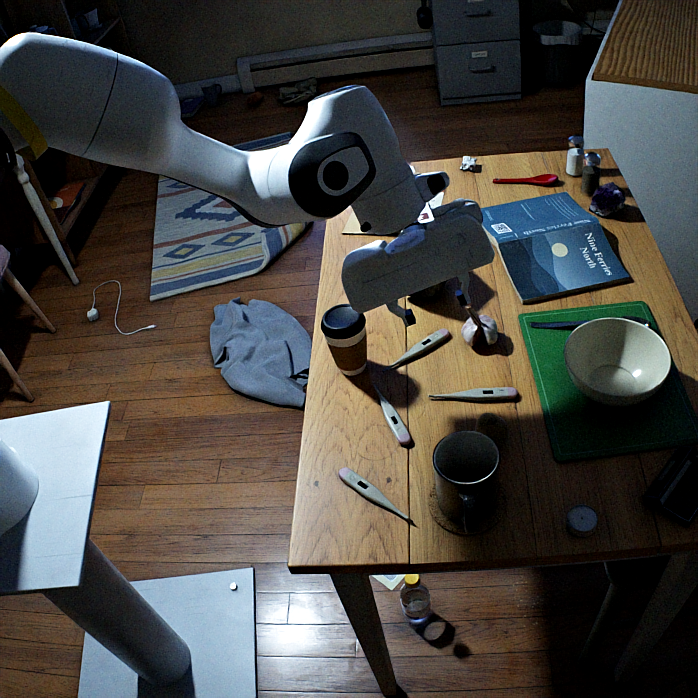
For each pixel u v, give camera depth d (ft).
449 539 2.665
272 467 6.094
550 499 2.706
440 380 3.267
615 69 5.124
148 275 8.559
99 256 9.114
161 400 6.928
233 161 2.585
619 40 5.566
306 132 2.408
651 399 2.936
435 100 10.770
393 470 2.949
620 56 5.305
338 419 3.205
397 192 2.579
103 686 4.781
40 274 9.094
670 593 3.060
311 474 3.007
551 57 10.134
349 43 11.614
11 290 8.957
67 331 8.044
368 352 3.483
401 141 9.923
